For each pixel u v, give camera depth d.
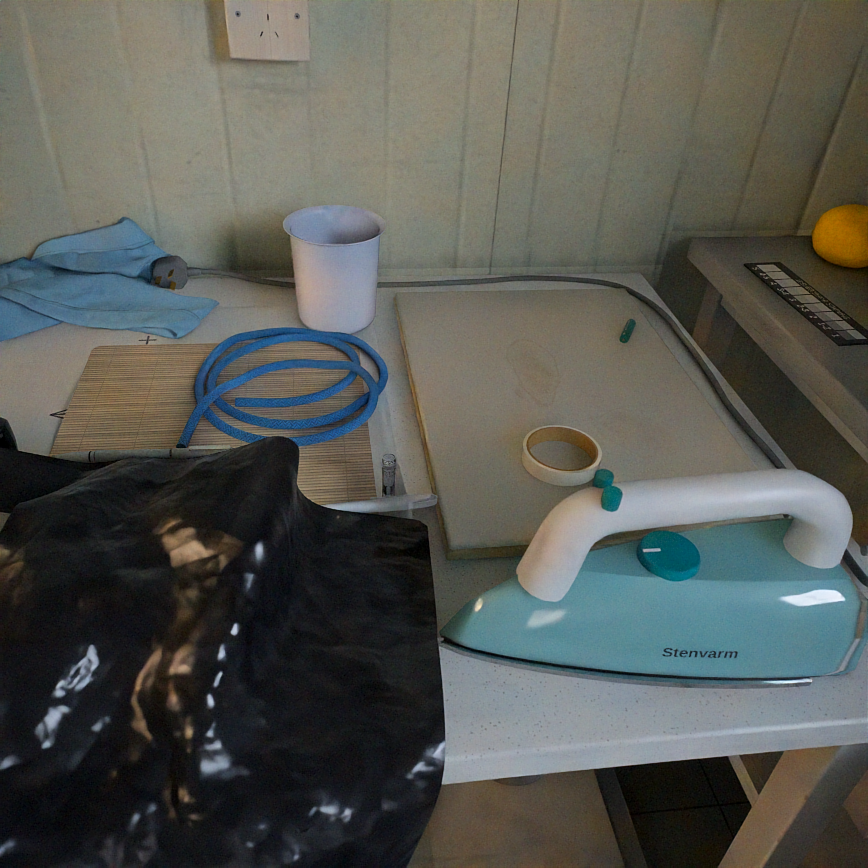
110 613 0.491
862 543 1.520
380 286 0.984
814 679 0.541
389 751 0.476
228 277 1.010
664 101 0.950
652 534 0.529
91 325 0.849
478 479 0.670
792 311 0.880
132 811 0.448
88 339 0.847
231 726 0.463
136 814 0.449
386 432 0.740
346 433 0.725
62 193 0.921
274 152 0.923
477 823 1.083
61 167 0.903
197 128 0.896
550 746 0.490
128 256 0.959
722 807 1.294
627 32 0.897
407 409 0.776
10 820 0.436
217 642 0.472
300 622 0.544
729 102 0.962
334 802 0.454
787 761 0.667
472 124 0.935
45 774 0.454
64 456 0.669
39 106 0.862
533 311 0.923
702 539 0.538
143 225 0.955
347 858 0.457
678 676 0.528
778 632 0.508
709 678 0.529
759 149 1.004
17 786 0.447
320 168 0.942
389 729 0.487
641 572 0.510
